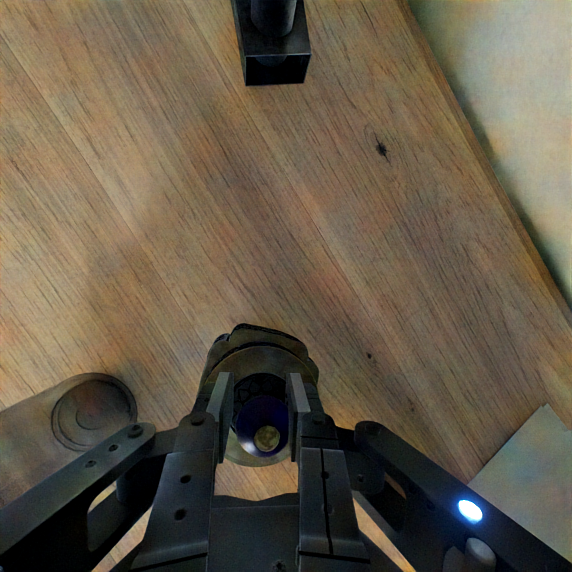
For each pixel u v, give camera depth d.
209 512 0.059
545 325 0.279
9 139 0.209
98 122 0.219
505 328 0.272
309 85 0.246
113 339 0.217
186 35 0.231
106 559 0.213
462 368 0.264
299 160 0.243
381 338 0.252
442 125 0.266
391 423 0.252
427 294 0.260
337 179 0.248
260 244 0.237
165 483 0.065
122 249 0.219
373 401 0.249
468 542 0.061
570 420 0.281
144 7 0.226
